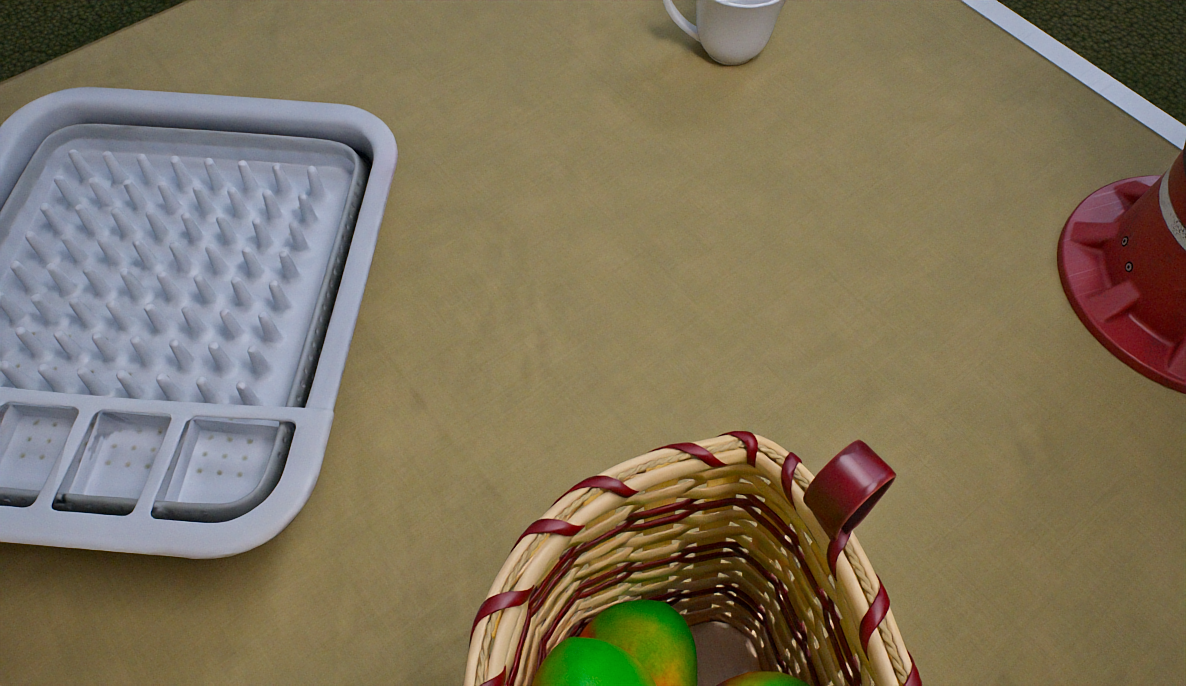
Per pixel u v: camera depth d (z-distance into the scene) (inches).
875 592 14.59
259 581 23.77
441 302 28.22
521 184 30.64
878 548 24.30
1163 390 26.77
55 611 23.35
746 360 27.22
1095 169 31.11
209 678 22.54
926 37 34.40
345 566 23.98
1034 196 30.49
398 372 26.95
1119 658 22.89
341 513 24.72
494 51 33.90
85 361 25.18
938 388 26.77
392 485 25.14
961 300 28.35
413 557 24.11
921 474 25.39
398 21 34.71
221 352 24.36
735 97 32.76
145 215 27.85
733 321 27.92
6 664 22.68
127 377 23.75
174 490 22.98
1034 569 24.03
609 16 34.91
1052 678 22.63
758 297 28.37
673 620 19.42
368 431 25.97
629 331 27.72
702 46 33.42
